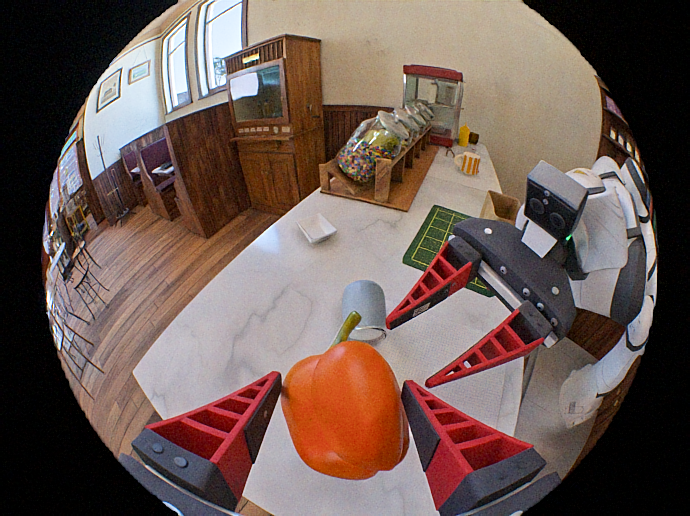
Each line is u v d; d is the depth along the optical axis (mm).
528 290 120
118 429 531
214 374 294
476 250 161
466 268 147
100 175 1935
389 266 473
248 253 509
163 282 1598
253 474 185
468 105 1295
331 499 168
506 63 907
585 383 252
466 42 945
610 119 493
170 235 2132
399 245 522
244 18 1233
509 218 445
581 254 123
